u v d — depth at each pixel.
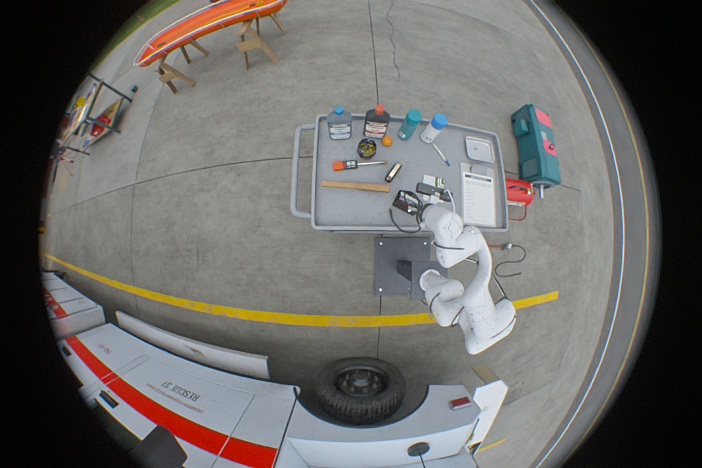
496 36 1.757
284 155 1.757
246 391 1.104
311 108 1.757
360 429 0.861
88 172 1.757
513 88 1.757
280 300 1.757
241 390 1.103
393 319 1.757
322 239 1.757
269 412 0.941
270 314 1.757
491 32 1.757
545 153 1.355
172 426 0.550
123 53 1.757
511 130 1.757
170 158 1.757
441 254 0.526
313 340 1.757
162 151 1.757
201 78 1.757
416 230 0.948
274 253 1.757
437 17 1.757
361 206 0.958
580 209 1.757
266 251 1.757
